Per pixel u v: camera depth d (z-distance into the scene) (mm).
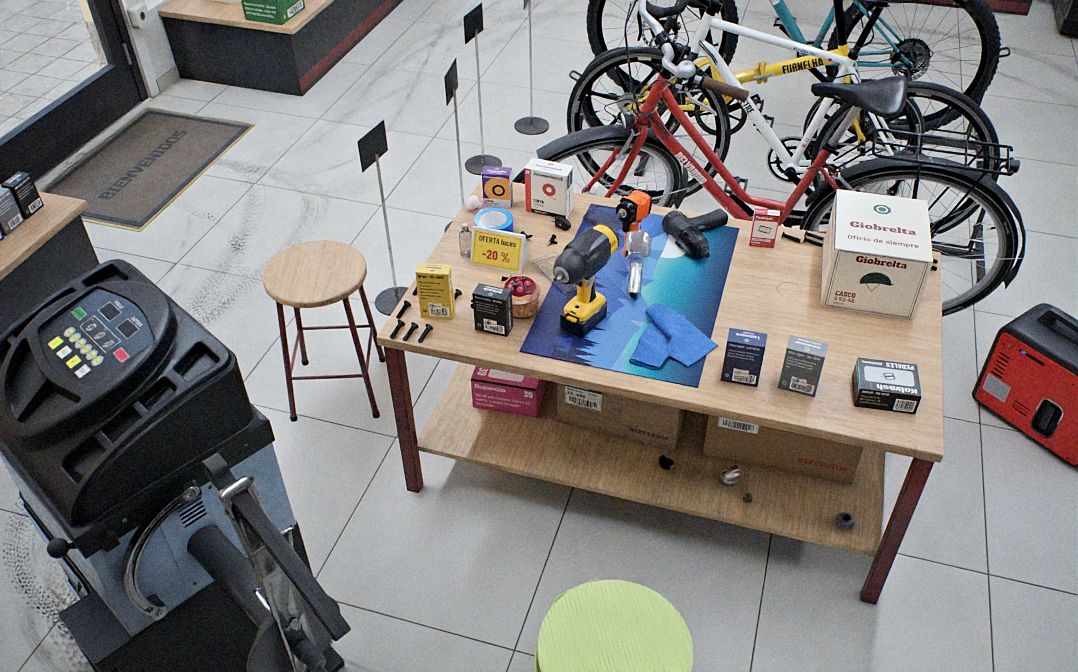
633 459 2674
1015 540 2690
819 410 2206
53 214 3260
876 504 2557
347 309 2775
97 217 3873
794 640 2452
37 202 3267
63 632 2463
